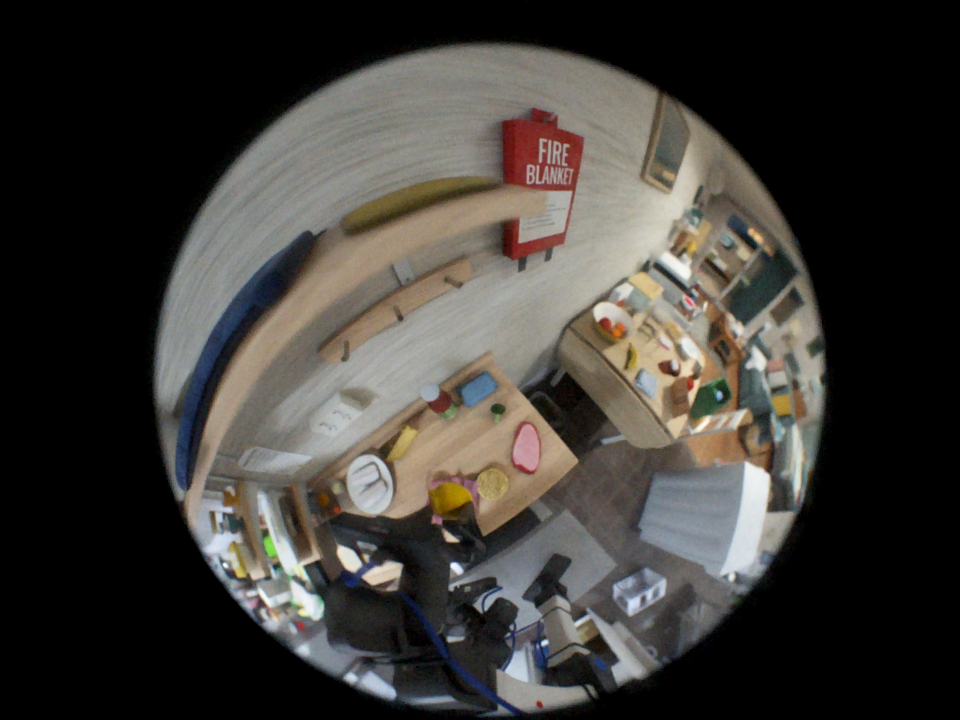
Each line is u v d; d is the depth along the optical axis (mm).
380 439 525
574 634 103
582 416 1374
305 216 86
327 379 265
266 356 51
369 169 91
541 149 129
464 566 766
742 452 863
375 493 428
